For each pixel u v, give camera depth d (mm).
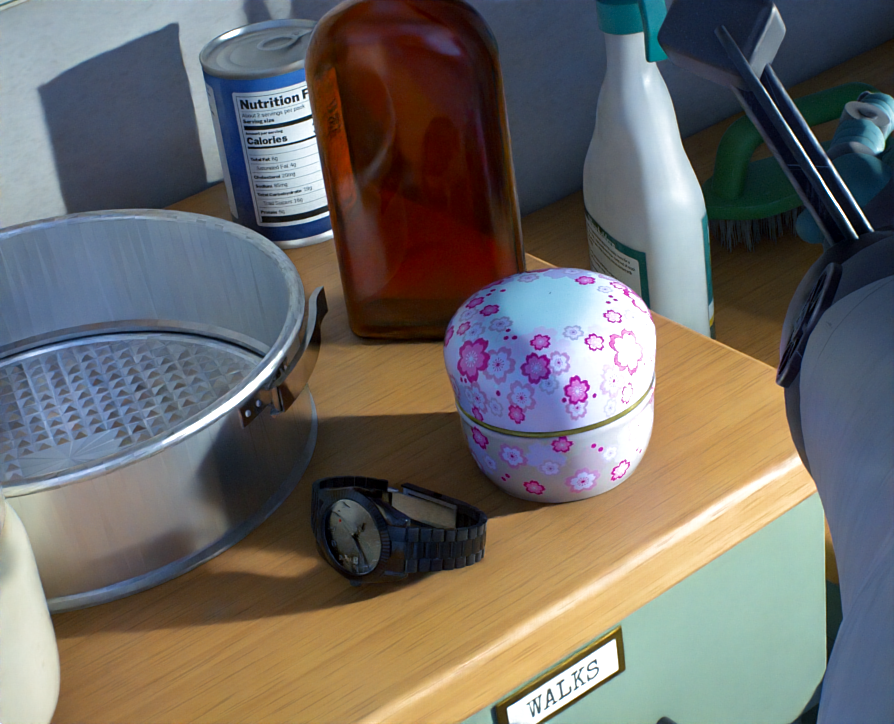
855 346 372
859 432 315
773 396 886
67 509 789
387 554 783
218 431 816
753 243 1263
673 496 830
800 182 497
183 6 1115
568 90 1334
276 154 1046
